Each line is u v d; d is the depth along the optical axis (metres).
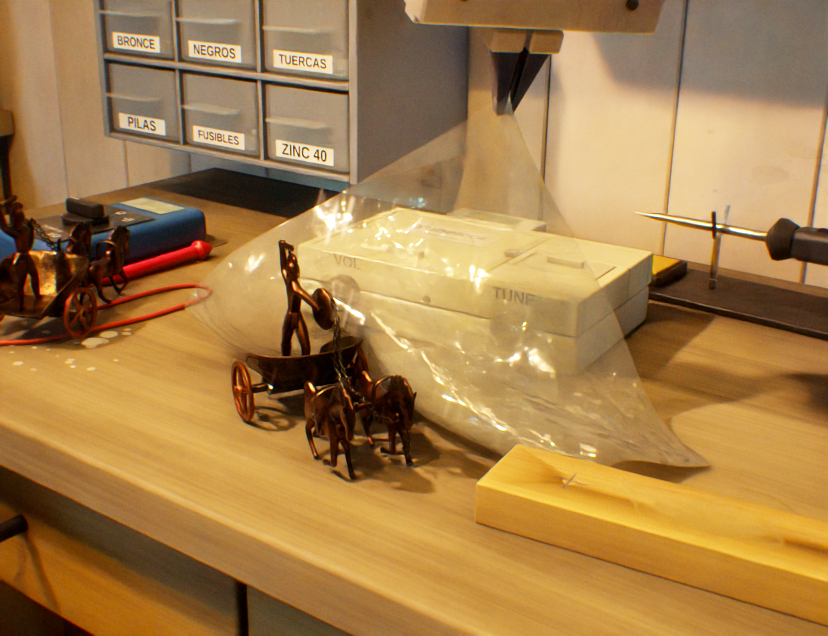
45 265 0.691
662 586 0.432
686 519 0.441
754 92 0.790
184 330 0.689
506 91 0.552
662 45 0.821
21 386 0.604
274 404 0.587
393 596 0.425
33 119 1.308
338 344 0.544
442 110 0.905
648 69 0.833
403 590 0.427
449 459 0.531
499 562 0.447
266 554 0.463
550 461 0.488
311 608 0.455
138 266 0.783
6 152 1.360
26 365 0.632
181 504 0.490
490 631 0.403
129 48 0.944
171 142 0.950
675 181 0.844
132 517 0.516
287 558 0.456
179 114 0.931
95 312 0.677
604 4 0.521
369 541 0.460
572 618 0.411
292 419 0.570
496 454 0.537
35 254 0.692
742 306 0.732
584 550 0.452
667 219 0.771
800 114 0.775
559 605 0.419
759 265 0.822
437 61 0.885
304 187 1.058
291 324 0.567
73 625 1.146
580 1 0.516
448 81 0.903
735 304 0.736
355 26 0.793
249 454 0.532
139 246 0.814
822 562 0.414
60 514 0.603
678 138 0.833
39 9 1.246
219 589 0.534
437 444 0.546
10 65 1.306
